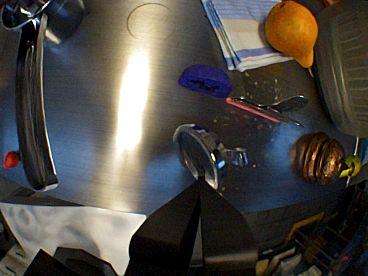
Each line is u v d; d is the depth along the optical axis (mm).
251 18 164
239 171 202
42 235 265
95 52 159
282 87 199
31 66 90
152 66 171
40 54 82
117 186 181
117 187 181
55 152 164
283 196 224
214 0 149
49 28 111
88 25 153
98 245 288
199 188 93
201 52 177
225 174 121
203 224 58
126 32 162
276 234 1387
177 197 83
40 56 82
